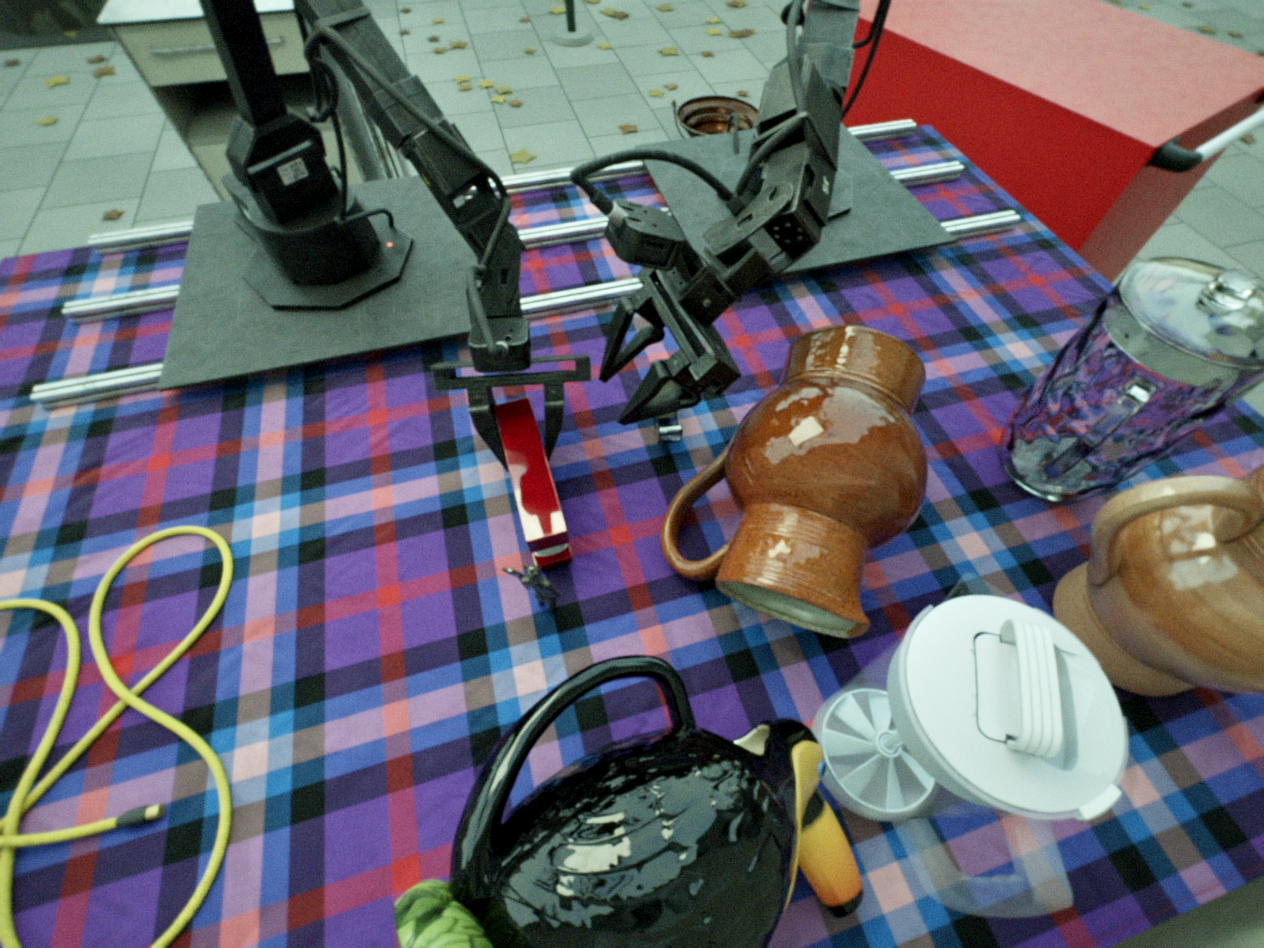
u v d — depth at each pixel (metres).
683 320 0.495
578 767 0.348
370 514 0.583
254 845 0.427
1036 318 0.768
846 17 0.446
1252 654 0.376
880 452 0.429
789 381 0.512
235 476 0.605
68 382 0.646
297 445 0.629
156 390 0.668
